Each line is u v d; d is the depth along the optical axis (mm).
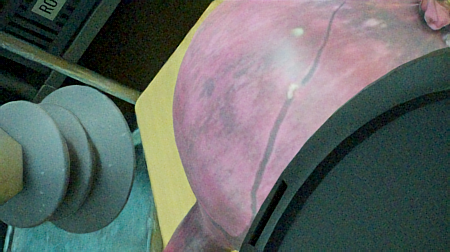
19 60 2087
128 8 2525
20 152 149
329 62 197
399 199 94
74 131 157
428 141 94
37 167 151
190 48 221
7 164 147
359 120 99
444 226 89
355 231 97
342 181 101
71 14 2045
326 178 103
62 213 159
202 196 217
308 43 199
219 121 205
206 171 210
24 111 154
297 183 104
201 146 210
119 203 162
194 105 211
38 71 2116
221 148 205
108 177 160
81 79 1522
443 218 89
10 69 2314
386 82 98
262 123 199
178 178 352
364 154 100
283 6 206
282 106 197
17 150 148
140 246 1533
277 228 105
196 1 2225
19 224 156
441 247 88
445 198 90
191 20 2212
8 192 147
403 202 94
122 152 160
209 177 210
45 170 151
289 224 105
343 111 102
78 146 156
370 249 95
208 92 207
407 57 200
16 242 1941
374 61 197
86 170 156
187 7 2252
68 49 2087
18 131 153
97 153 159
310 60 197
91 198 161
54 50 2091
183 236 250
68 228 168
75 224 166
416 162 94
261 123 199
